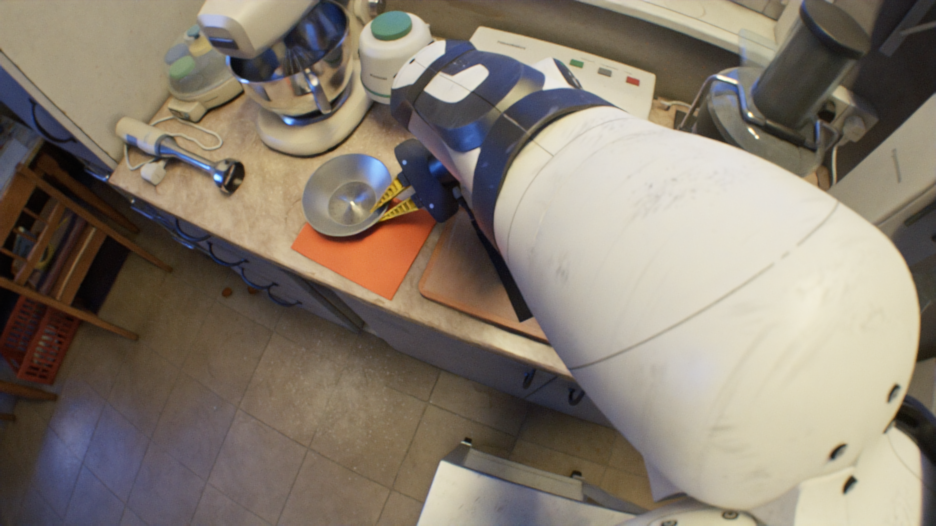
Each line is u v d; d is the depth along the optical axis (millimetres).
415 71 322
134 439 1326
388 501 1269
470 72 229
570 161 155
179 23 783
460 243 639
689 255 90
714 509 94
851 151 650
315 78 579
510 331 601
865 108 533
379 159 729
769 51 571
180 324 1532
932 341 999
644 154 126
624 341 100
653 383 90
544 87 189
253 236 675
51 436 1299
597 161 141
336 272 641
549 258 141
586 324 117
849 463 70
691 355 82
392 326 907
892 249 71
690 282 87
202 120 798
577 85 412
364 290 632
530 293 162
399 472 1312
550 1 694
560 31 748
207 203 707
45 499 1173
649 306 95
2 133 1094
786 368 67
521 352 589
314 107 666
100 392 1400
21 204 860
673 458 87
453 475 601
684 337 84
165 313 1552
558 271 134
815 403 64
